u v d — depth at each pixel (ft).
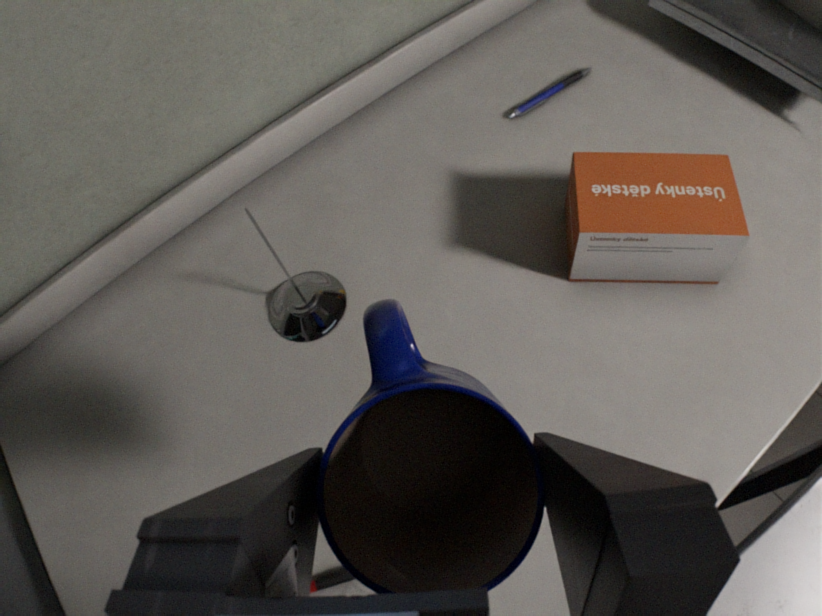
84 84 1.515
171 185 1.976
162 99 1.724
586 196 1.585
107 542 1.544
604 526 0.389
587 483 0.433
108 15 1.428
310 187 2.106
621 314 1.696
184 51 1.662
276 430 1.656
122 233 1.911
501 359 1.677
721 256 1.560
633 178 1.596
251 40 1.792
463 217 1.947
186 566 0.365
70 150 1.622
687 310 1.673
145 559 0.370
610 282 1.754
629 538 0.362
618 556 0.361
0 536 1.715
